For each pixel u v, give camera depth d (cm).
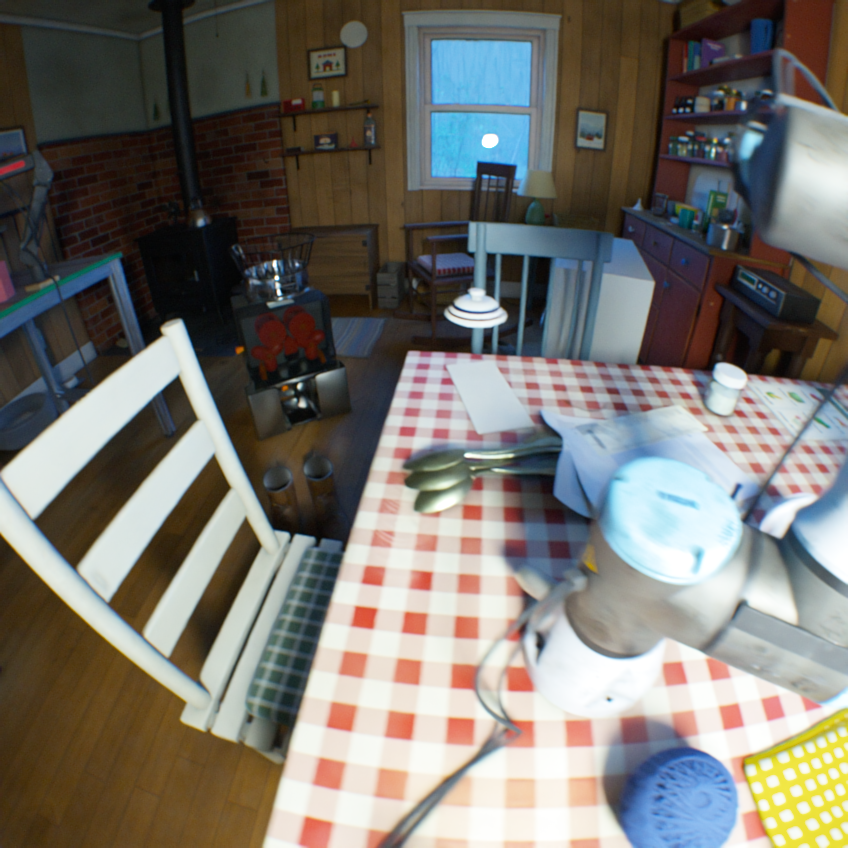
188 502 148.2
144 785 66.2
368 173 288.0
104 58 202.0
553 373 76.8
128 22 193.8
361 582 41.3
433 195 293.3
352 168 286.7
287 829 21.6
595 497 49.6
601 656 26.4
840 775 18.6
